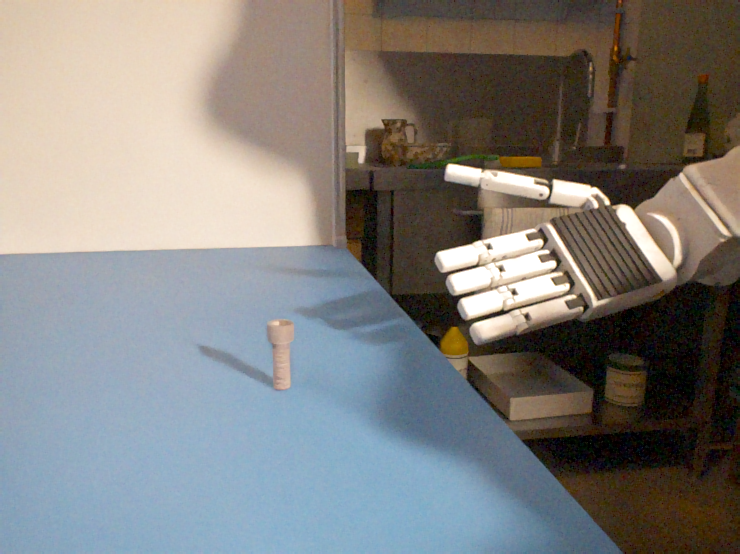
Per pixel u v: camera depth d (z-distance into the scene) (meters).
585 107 2.019
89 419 0.348
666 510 1.553
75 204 0.894
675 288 2.228
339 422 0.345
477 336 0.387
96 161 0.887
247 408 0.364
